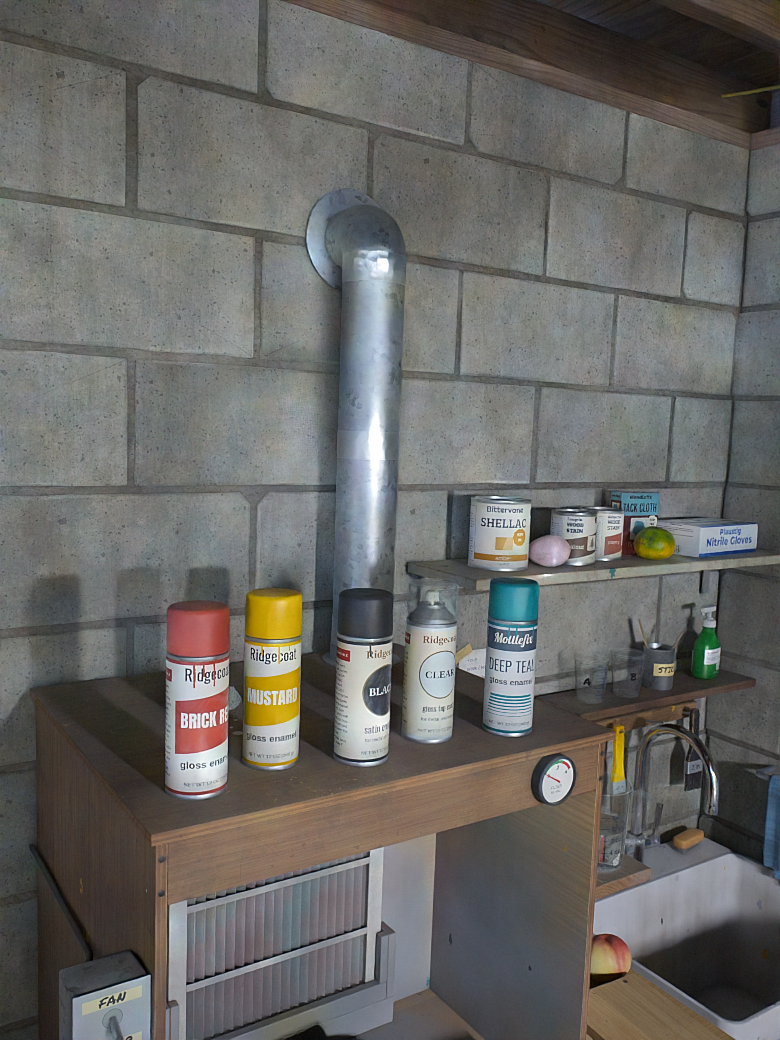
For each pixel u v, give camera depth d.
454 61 1.597
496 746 1.137
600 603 1.962
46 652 1.326
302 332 1.494
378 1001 1.457
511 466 1.777
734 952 2.117
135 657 1.403
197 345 1.398
